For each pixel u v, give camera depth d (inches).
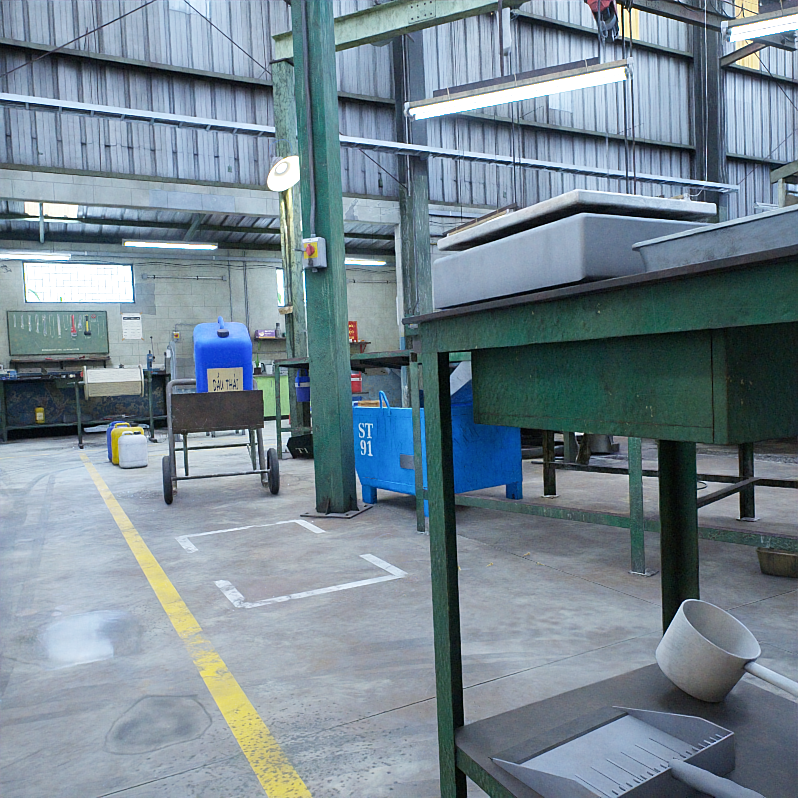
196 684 68.40
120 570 111.24
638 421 28.47
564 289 27.61
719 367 24.92
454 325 36.51
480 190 409.19
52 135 304.48
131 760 55.17
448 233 310.50
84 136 311.80
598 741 38.78
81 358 428.08
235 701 64.41
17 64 297.85
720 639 45.58
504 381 36.53
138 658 75.48
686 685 42.55
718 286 22.28
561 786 33.16
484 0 231.59
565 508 105.91
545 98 431.60
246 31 343.26
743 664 41.31
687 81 489.13
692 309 23.22
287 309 261.57
